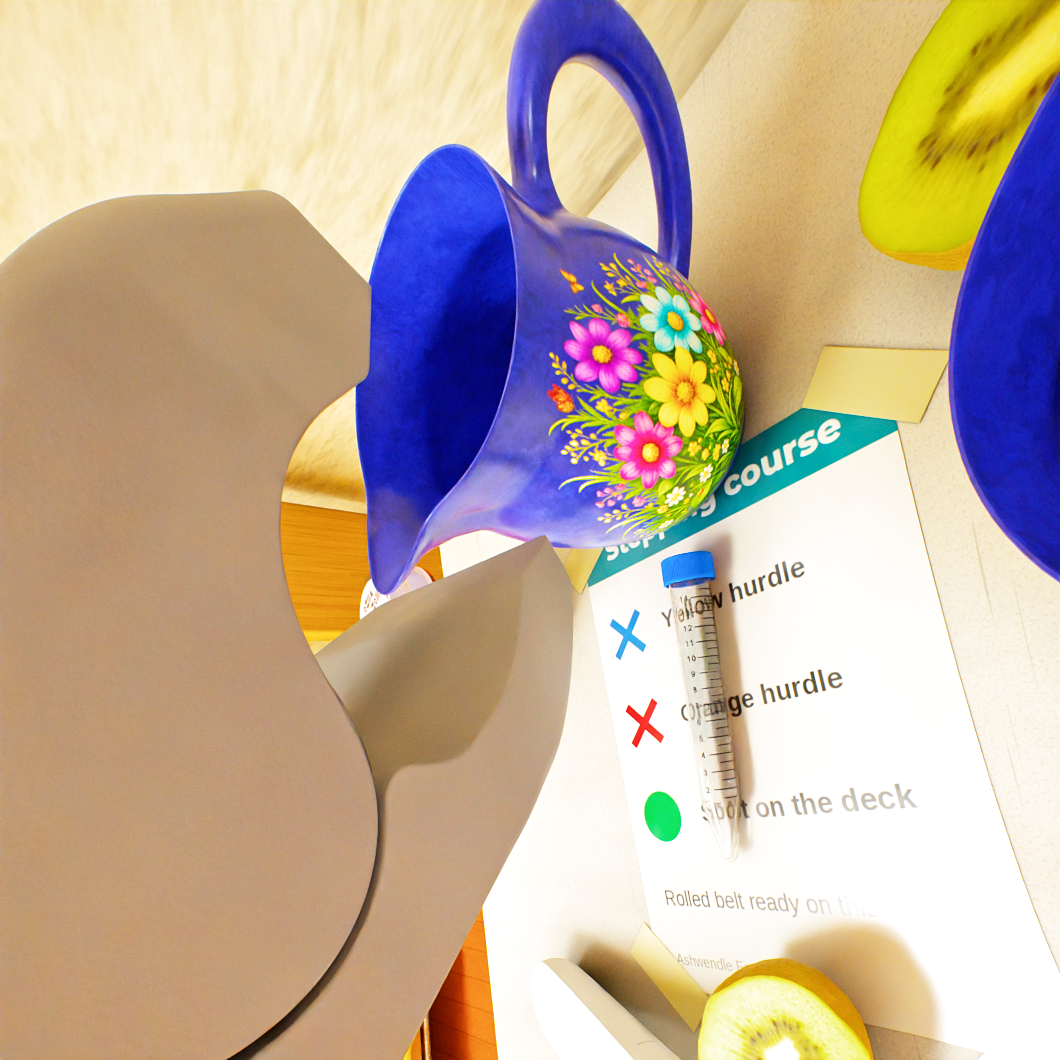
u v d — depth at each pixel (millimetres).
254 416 85
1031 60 172
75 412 69
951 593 211
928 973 221
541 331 178
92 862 62
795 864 253
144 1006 63
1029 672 198
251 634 77
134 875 64
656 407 205
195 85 291
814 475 242
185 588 73
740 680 267
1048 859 197
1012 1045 207
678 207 241
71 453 68
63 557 65
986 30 179
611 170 332
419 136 307
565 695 129
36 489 65
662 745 299
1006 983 206
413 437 249
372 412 243
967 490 208
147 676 68
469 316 254
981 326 100
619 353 194
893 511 223
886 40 231
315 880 77
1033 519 98
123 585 68
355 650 156
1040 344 107
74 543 66
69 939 60
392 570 226
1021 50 174
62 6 279
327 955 76
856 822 235
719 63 273
